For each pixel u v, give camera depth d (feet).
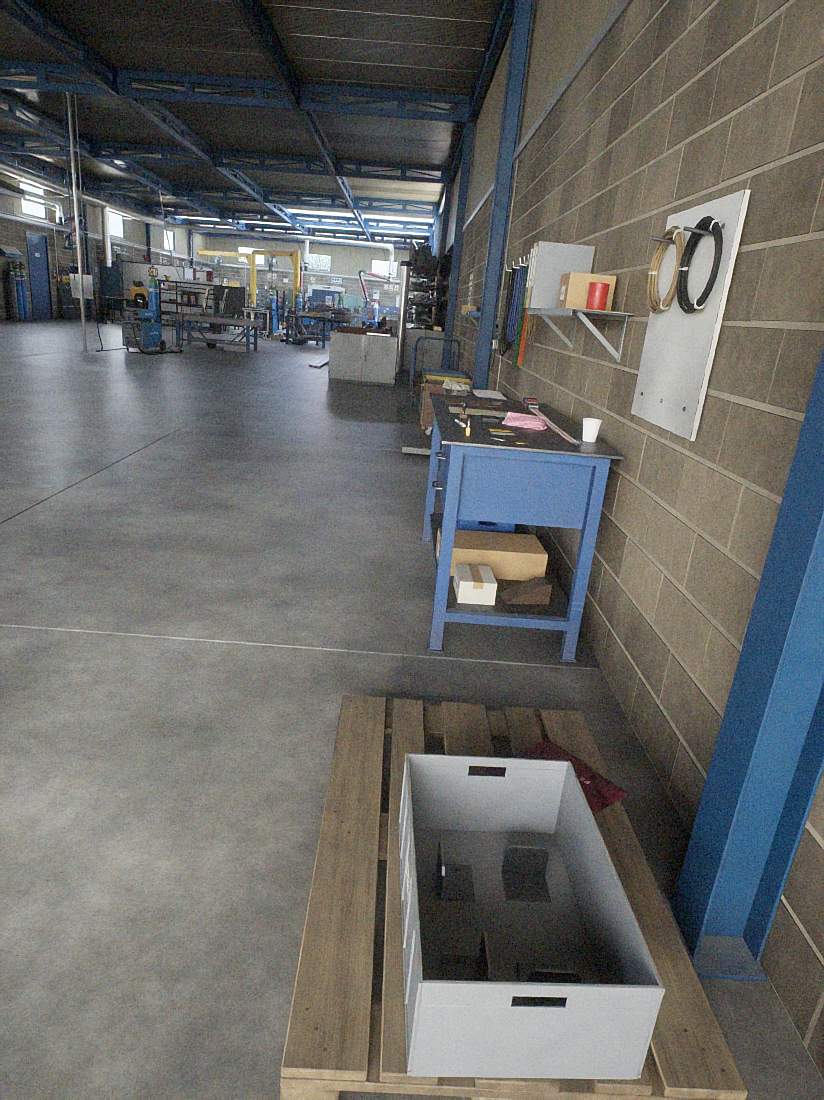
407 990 4.129
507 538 11.388
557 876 5.295
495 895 5.067
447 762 5.449
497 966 4.514
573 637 9.661
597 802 6.136
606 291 9.591
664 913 5.075
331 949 4.545
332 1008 4.166
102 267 84.916
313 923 4.722
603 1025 3.761
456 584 10.093
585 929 4.853
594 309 9.641
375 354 40.828
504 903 5.005
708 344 6.797
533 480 9.097
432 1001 3.643
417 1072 3.816
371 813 5.797
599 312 9.637
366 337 40.492
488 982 3.619
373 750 6.621
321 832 5.538
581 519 9.282
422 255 53.623
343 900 4.927
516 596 9.987
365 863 5.272
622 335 9.768
